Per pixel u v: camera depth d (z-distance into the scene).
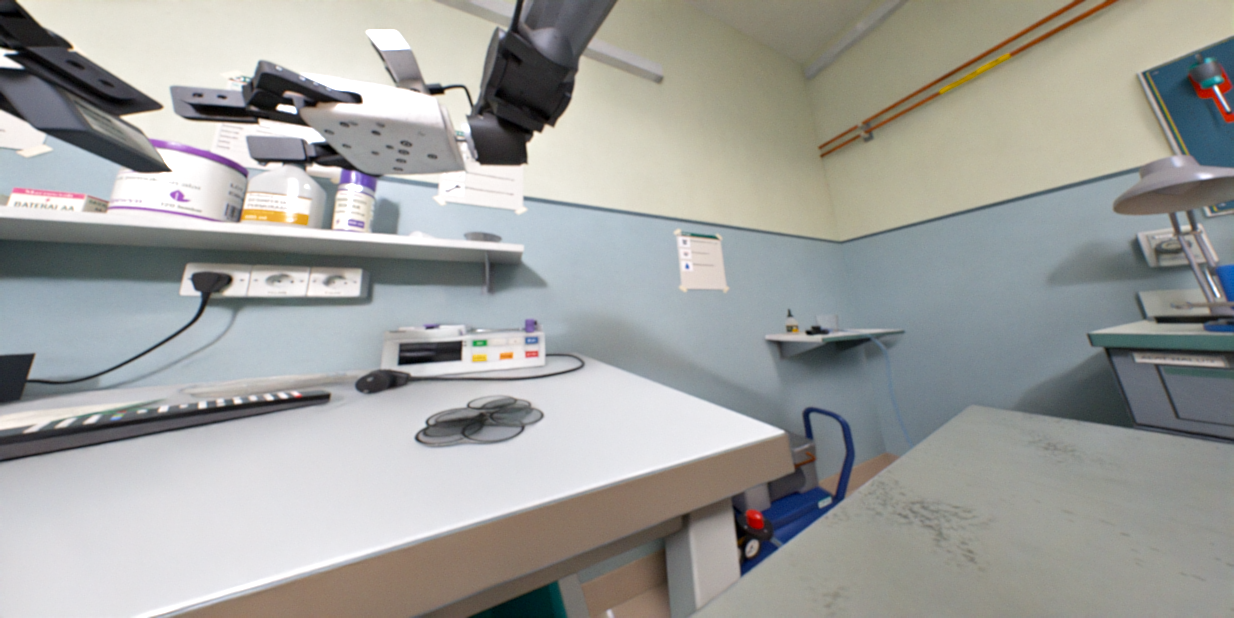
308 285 0.565
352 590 0.099
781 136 1.446
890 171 1.288
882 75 1.323
